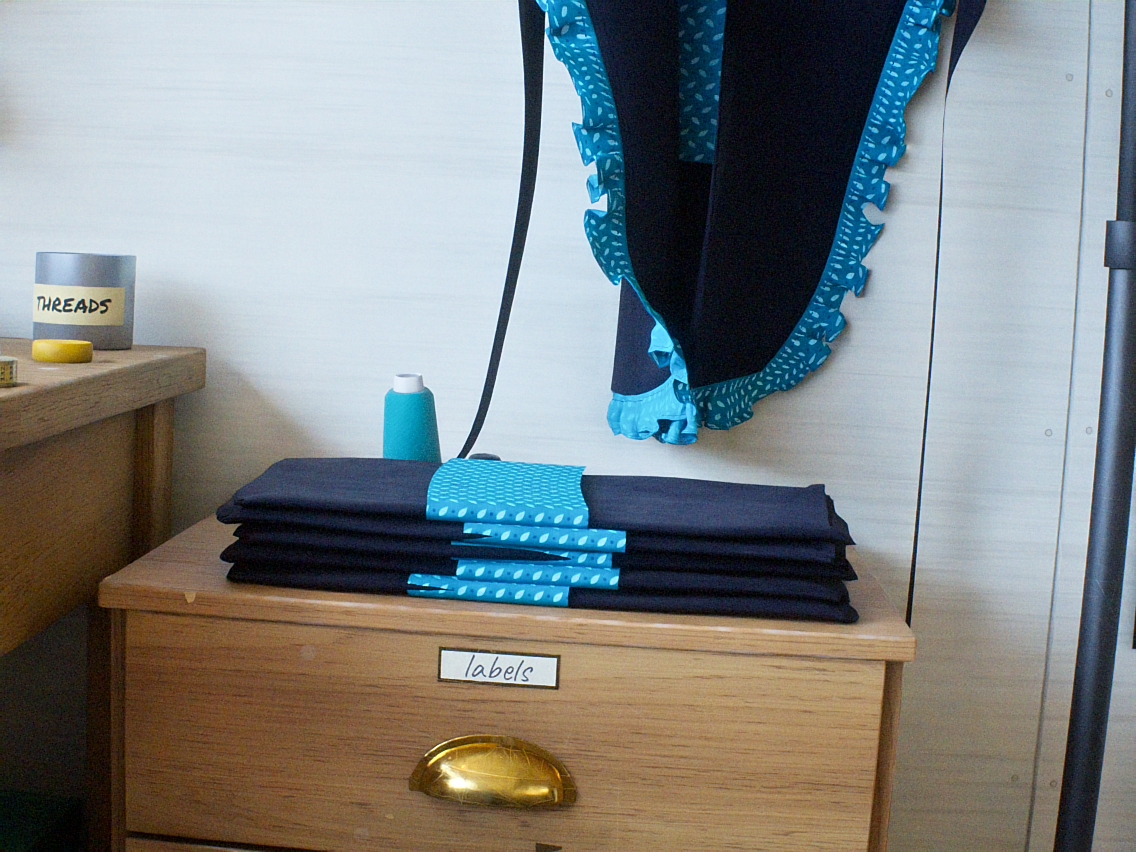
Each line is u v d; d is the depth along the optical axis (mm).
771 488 1320
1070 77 1490
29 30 1533
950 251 1509
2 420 1024
